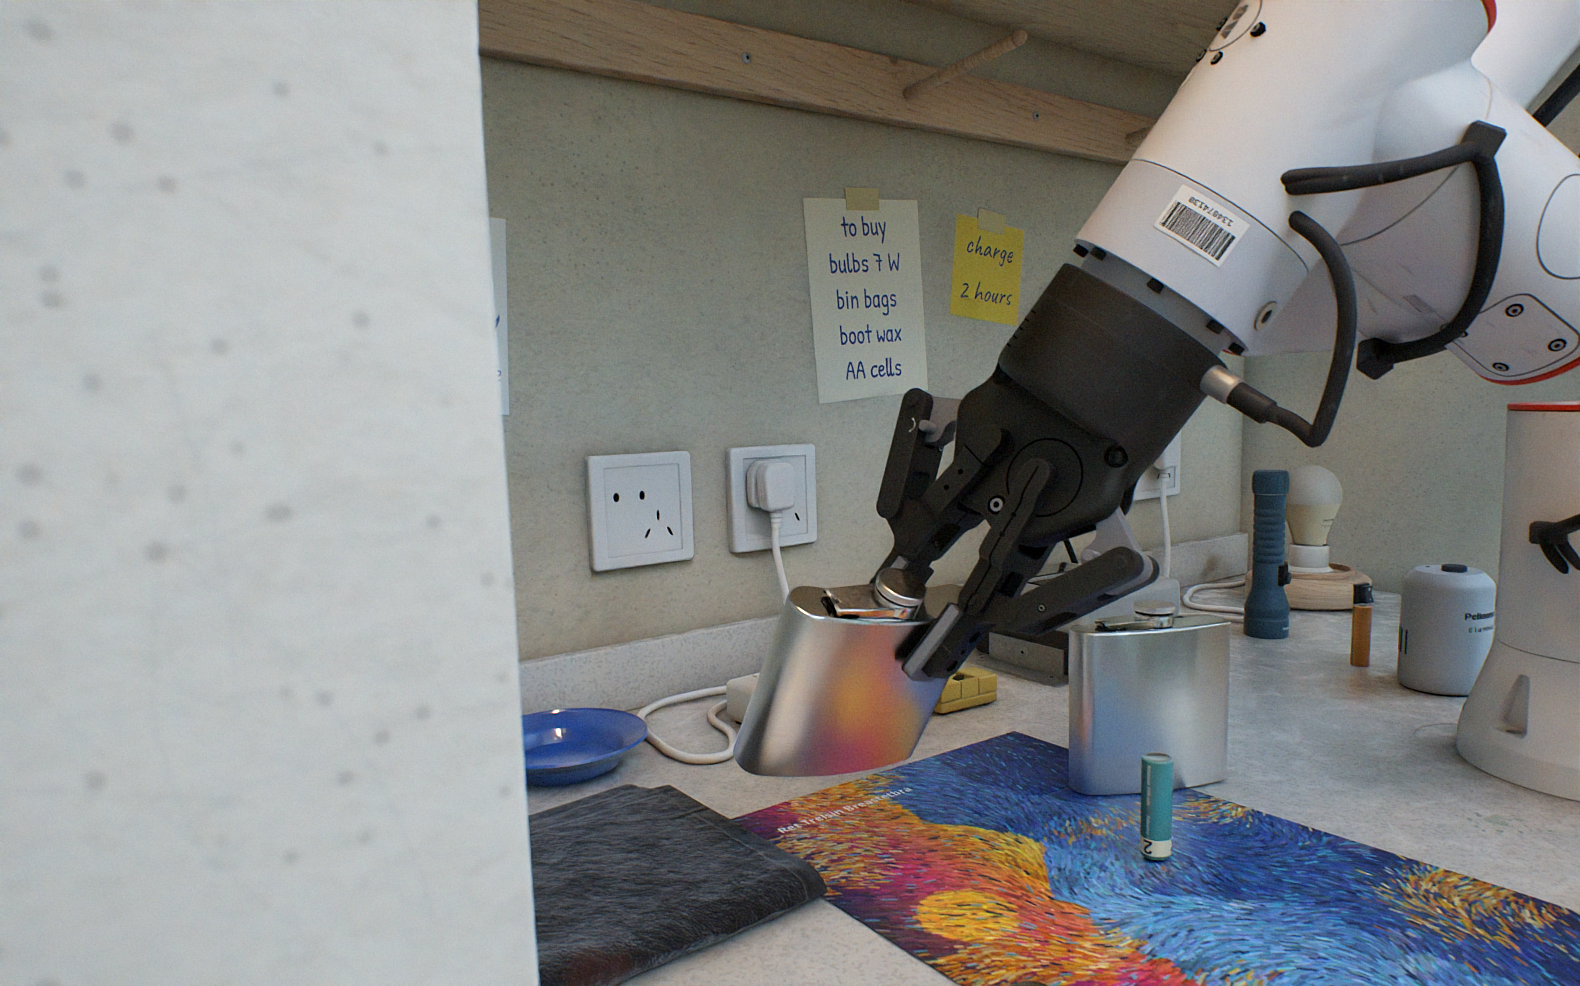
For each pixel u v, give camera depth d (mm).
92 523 99
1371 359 427
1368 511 1089
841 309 837
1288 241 346
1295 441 1149
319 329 110
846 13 816
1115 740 555
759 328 793
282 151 106
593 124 699
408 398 116
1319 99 330
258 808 110
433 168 115
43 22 93
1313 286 436
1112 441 380
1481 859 463
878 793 570
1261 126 336
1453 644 704
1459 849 475
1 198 92
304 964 114
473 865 125
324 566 112
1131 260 357
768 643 809
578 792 589
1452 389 1006
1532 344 376
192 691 105
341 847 116
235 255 104
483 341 120
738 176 770
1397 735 637
